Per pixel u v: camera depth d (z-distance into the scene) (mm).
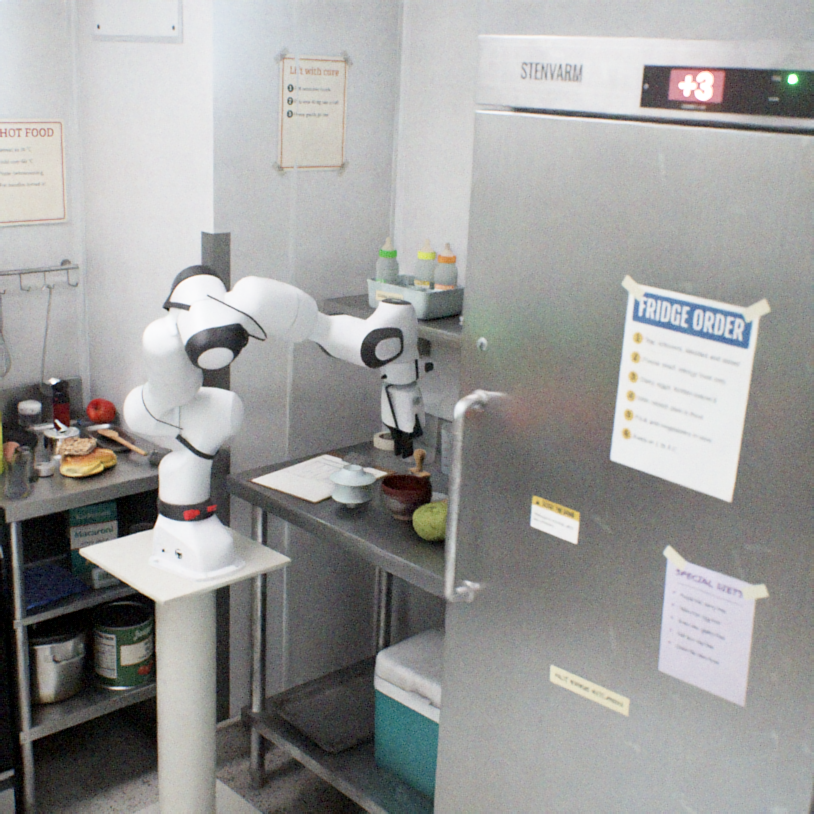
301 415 3172
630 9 2573
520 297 1930
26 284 3263
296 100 2915
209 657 2688
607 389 1827
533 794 2097
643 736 1886
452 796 2265
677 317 1710
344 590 3442
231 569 2562
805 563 1621
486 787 2187
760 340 1617
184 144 2875
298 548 3280
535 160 1860
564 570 1955
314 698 3222
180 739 2710
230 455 3042
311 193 3017
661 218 1704
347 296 3091
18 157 3156
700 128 1634
